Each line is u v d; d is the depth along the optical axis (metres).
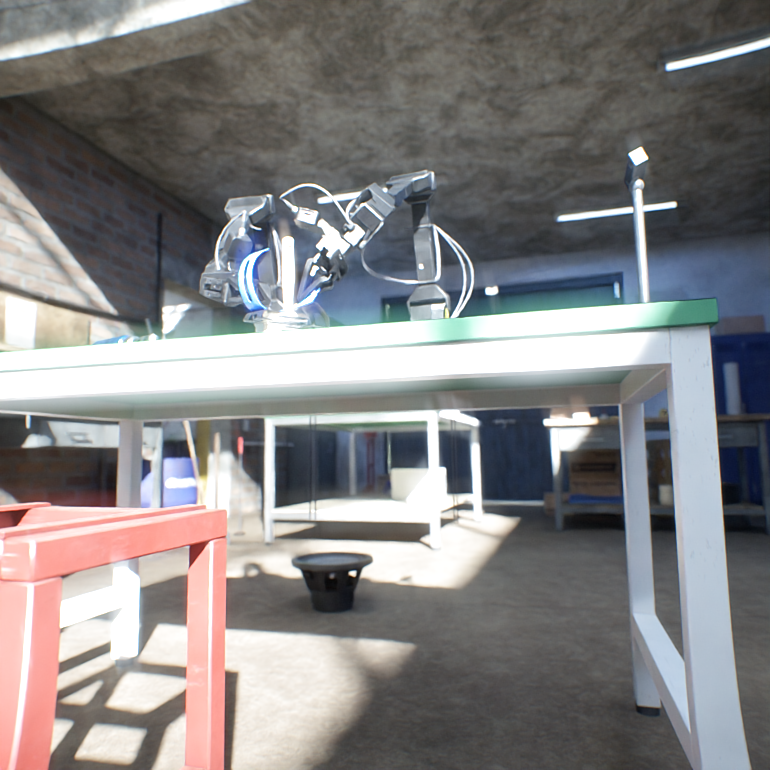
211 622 0.842
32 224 4.080
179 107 4.179
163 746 1.267
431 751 1.228
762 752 1.243
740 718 0.751
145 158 4.883
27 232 4.043
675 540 4.128
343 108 4.227
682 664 1.061
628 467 1.443
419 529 4.933
